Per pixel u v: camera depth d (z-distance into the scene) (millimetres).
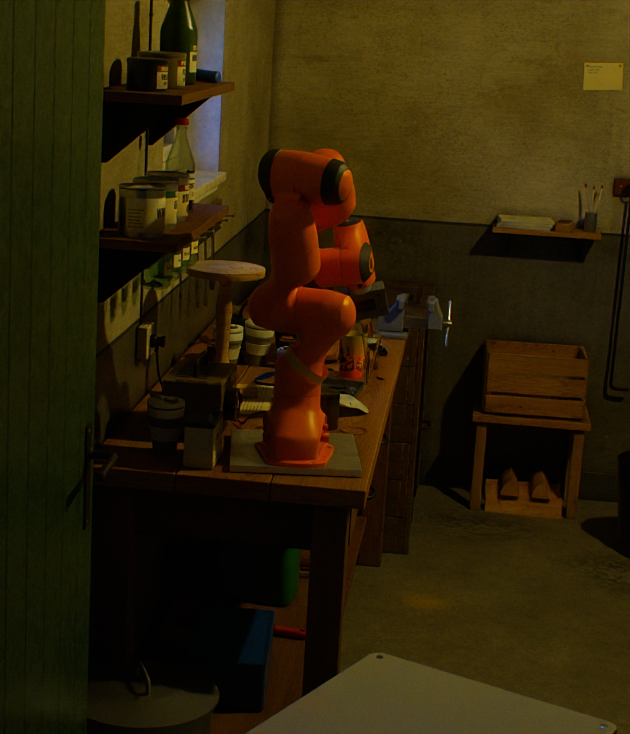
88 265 2861
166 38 3644
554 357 5936
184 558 4953
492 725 2315
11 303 2348
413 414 5446
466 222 6139
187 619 4401
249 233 5821
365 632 4848
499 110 6029
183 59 3486
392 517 5539
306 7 6031
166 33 3642
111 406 3731
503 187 6092
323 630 3525
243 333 4549
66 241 2674
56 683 2853
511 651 4766
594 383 6219
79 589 2995
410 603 5107
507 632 4912
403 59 6030
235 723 3782
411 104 6064
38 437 2579
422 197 6139
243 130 5467
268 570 4512
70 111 2631
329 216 3537
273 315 3515
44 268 2534
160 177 3588
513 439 6309
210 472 3467
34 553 2611
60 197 2607
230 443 3659
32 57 2361
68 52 2586
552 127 6019
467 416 6311
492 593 5237
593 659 4741
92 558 3659
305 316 3494
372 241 6201
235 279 3950
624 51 5924
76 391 2840
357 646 4738
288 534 3562
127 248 3354
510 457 6327
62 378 2721
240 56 5265
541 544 5755
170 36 3638
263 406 4048
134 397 3988
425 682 2451
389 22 6006
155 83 3333
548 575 5437
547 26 5938
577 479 6027
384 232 6187
